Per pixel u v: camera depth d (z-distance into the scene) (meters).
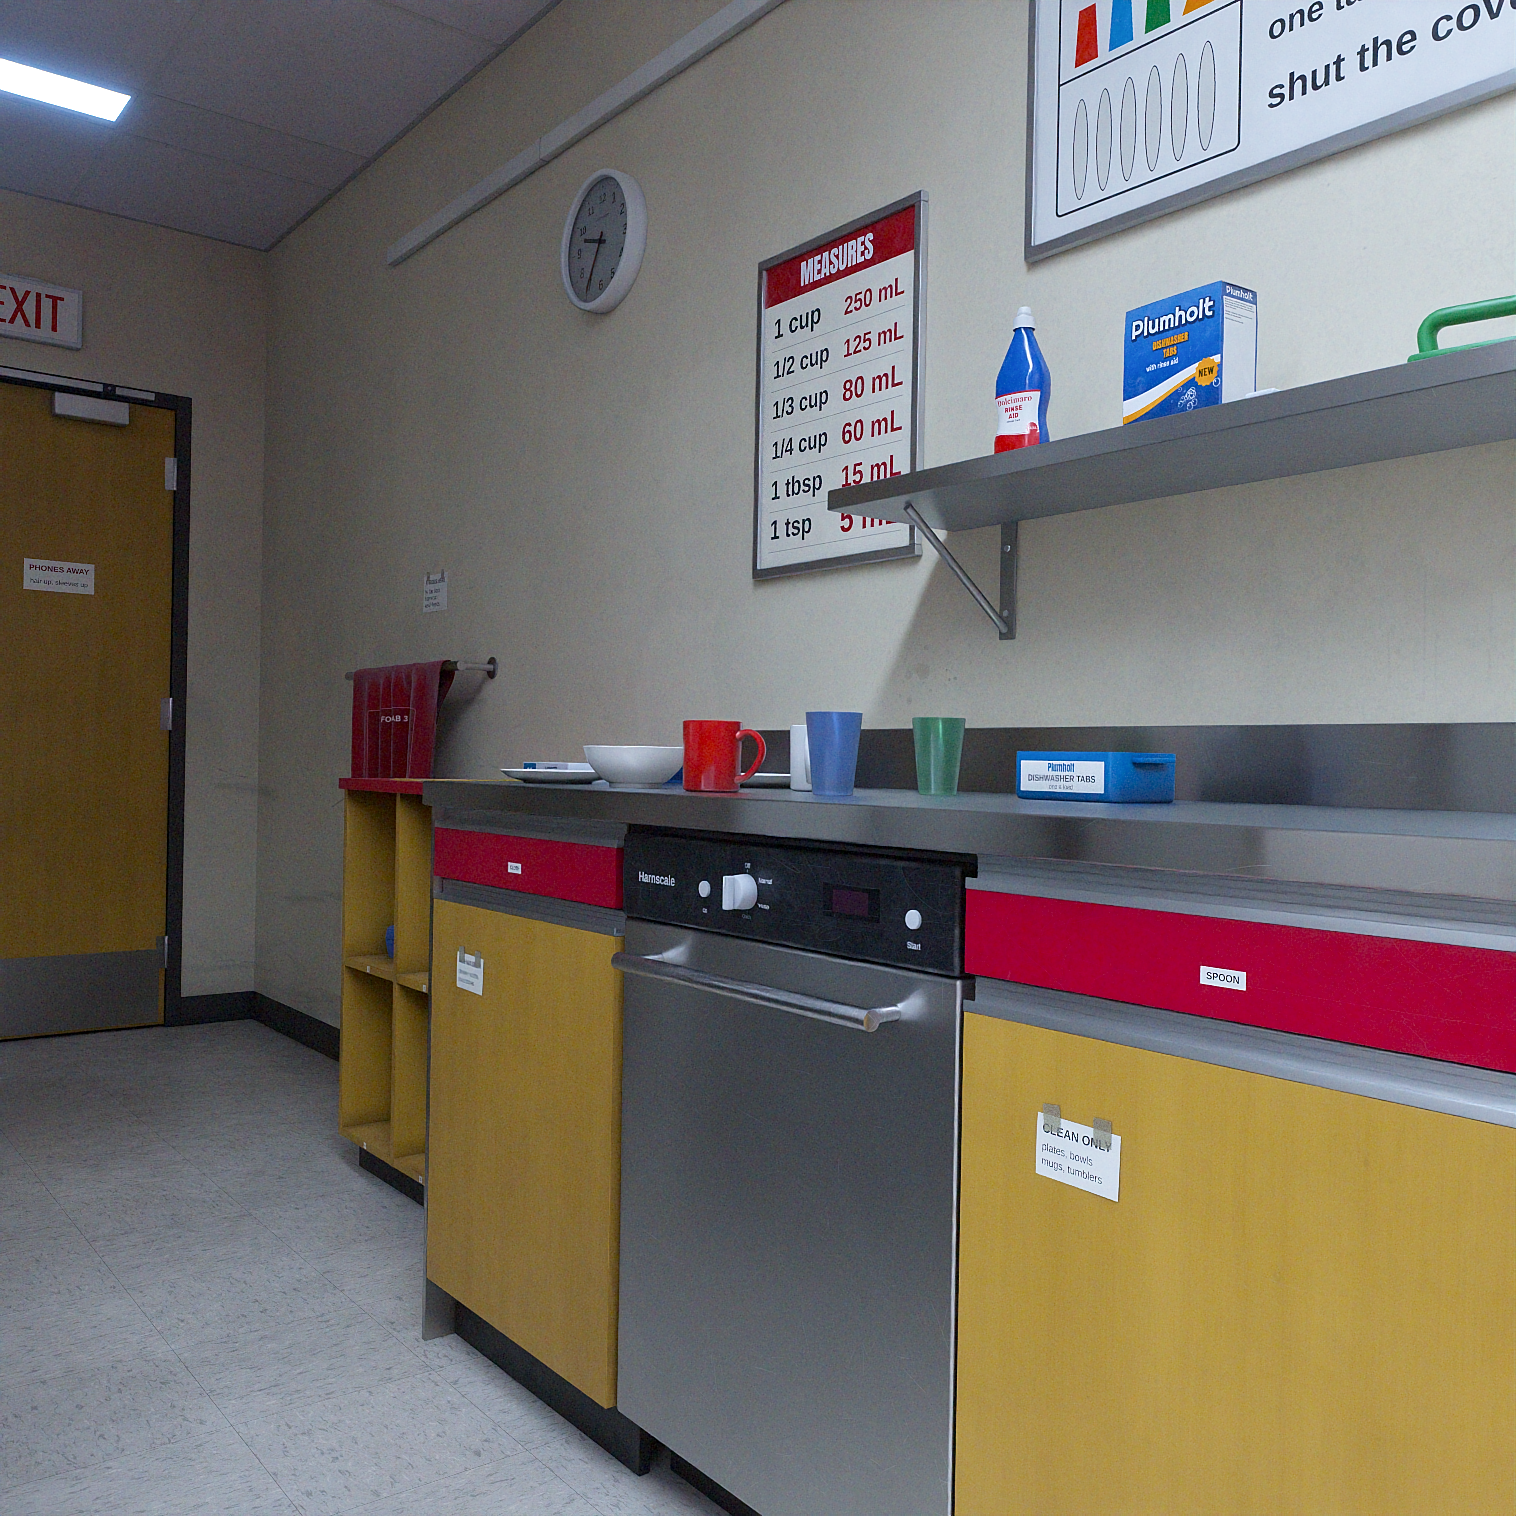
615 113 3.010
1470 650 1.550
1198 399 1.630
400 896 2.893
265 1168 3.131
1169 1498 1.105
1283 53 1.732
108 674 4.582
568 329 3.178
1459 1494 0.925
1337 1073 1.014
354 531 4.200
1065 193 2.007
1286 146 1.727
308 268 4.555
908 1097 1.358
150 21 3.352
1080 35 1.989
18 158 4.146
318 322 4.474
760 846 1.553
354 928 3.135
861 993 1.414
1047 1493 1.204
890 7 2.327
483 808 2.037
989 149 2.143
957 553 2.184
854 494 1.975
